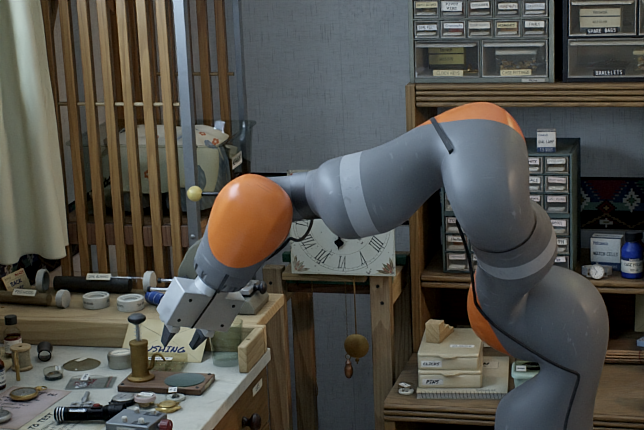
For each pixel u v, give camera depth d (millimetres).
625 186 3936
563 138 3837
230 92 4115
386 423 3548
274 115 4102
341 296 4178
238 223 2686
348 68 4027
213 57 4103
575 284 2890
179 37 3371
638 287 3682
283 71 4068
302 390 4022
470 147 2583
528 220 2623
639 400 3499
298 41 4040
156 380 2995
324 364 4235
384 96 4022
